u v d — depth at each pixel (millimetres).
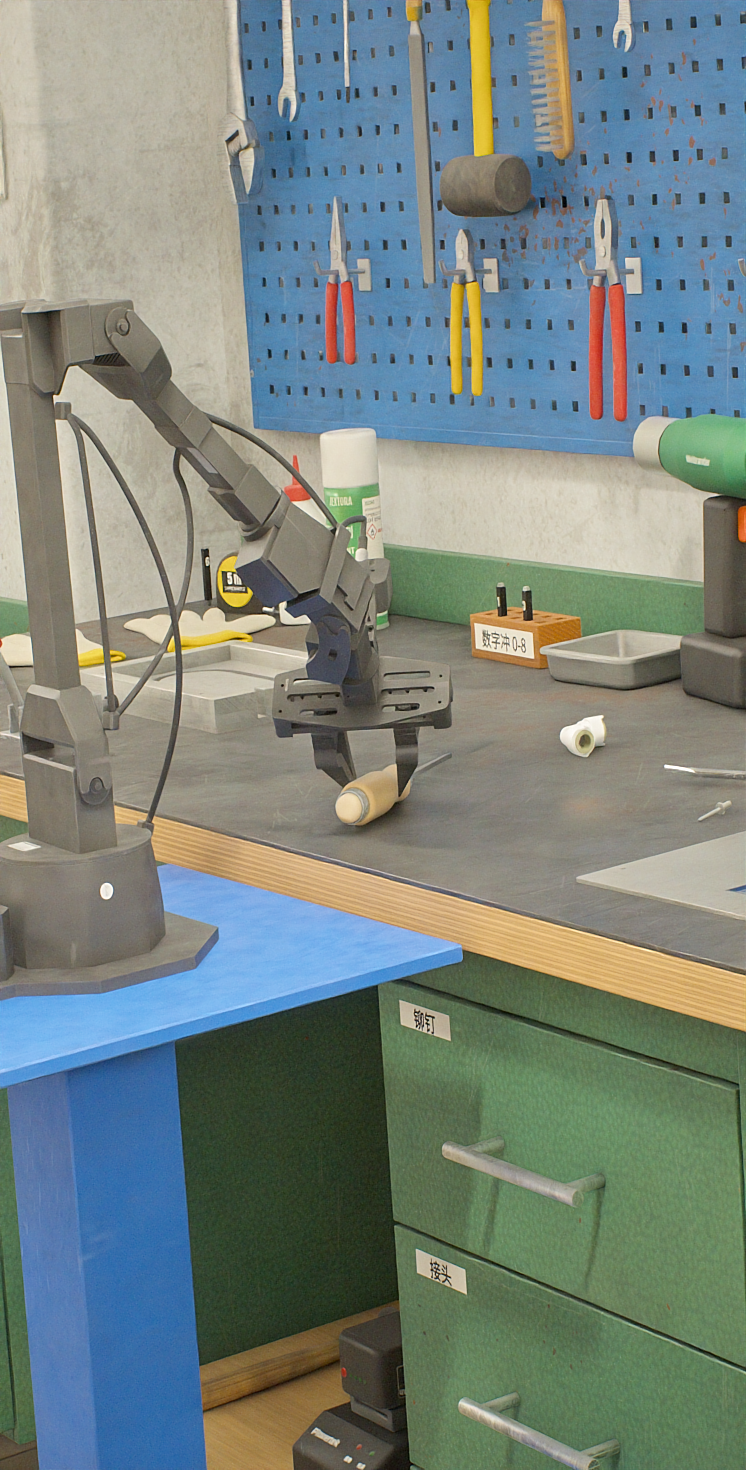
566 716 3193
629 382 3458
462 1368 2698
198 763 3125
